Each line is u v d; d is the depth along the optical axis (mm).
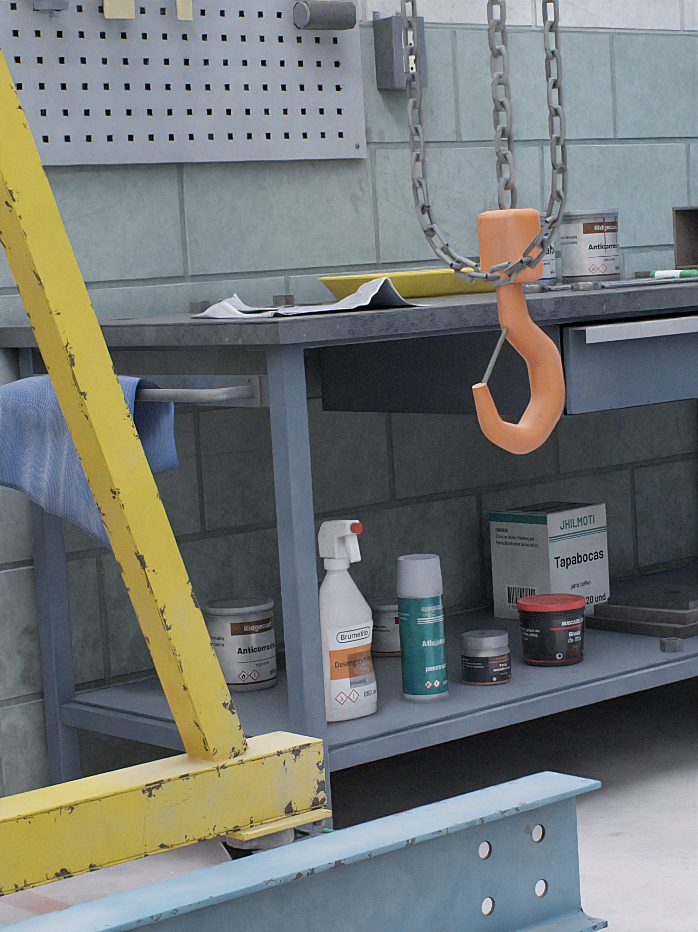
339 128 3553
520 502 3883
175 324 2834
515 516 3629
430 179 3713
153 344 2876
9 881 2249
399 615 3037
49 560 3173
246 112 3449
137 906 1976
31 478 2994
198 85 3364
